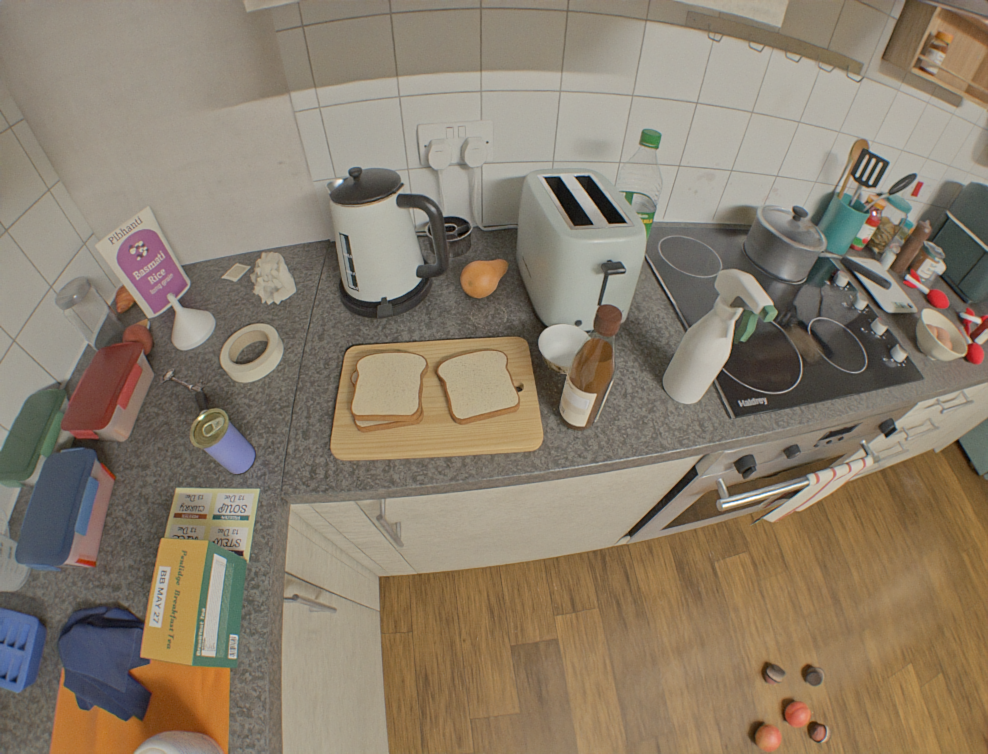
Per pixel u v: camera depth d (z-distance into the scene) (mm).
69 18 373
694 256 841
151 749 245
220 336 688
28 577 383
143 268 657
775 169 831
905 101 655
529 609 1199
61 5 353
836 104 684
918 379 641
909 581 1134
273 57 546
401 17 534
